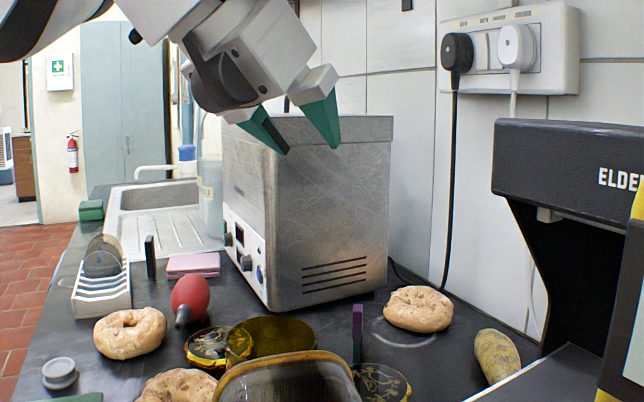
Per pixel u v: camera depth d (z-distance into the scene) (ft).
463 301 1.943
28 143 16.809
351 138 1.780
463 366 1.412
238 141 1.992
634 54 1.078
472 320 1.735
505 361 1.238
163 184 4.775
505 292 1.667
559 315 1.065
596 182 0.617
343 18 2.734
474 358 1.455
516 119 0.775
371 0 2.407
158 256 2.459
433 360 1.461
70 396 1.156
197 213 3.574
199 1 0.710
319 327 1.715
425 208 2.132
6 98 23.513
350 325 1.730
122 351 1.384
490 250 1.736
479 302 1.811
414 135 2.167
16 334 6.586
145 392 1.122
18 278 9.021
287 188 1.674
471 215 1.831
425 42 2.010
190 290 1.661
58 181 13.769
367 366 1.363
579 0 1.230
